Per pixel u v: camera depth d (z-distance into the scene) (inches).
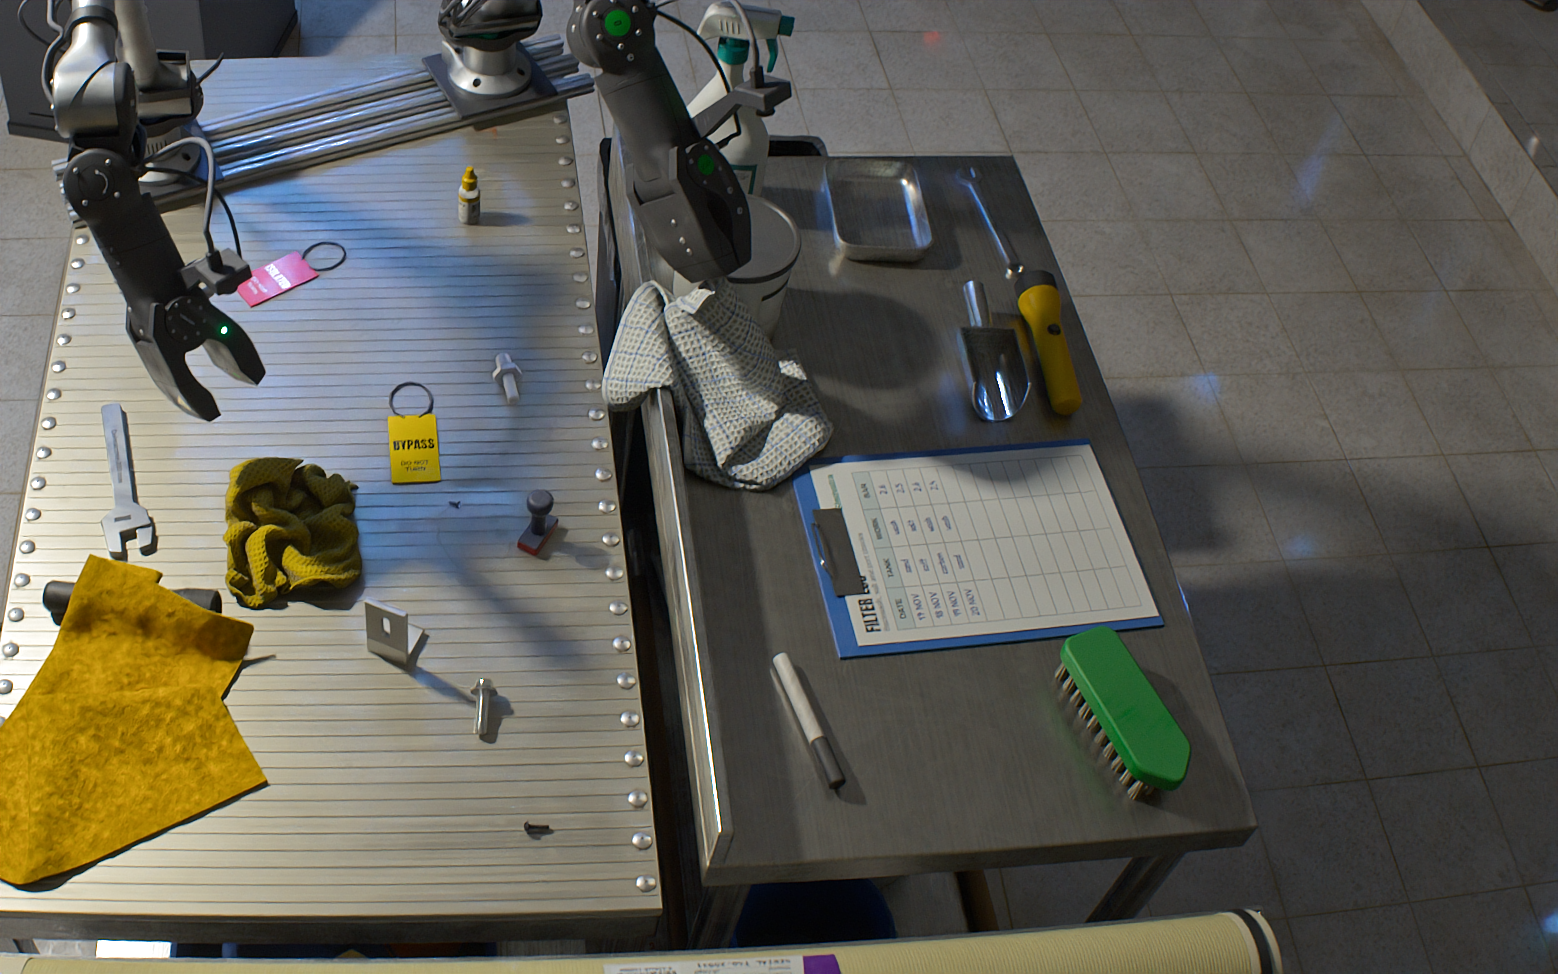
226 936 54.63
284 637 61.12
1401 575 95.76
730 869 51.14
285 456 67.17
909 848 50.91
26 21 122.67
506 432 67.63
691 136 58.25
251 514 64.38
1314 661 91.93
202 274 56.14
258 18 130.57
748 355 61.45
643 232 68.16
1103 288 114.87
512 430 67.69
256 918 53.47
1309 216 119.54
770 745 53.92
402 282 73.95
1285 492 101.05
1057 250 117.79
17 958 46.03
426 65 83.39
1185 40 135.77
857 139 127.28
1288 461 102.87
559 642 60.46
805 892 72.40
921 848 50.88
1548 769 85.03
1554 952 77.07
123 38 69.75
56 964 45.65
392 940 54.68
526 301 72.78
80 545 64.39
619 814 55.42
